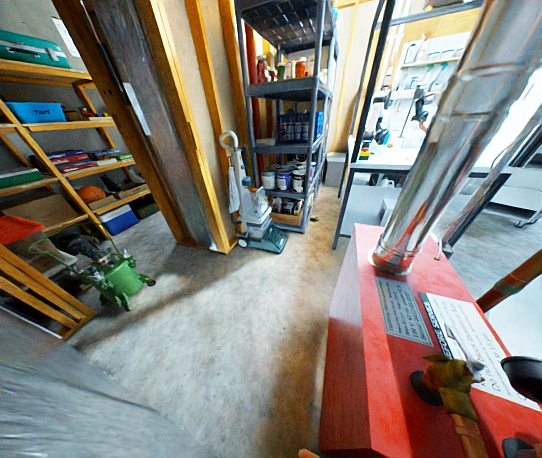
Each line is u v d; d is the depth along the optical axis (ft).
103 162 6.245
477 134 0.929
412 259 1.537
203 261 5.424
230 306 4.071
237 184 4.795
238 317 3.835
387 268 1.651
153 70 2.983
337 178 9.596
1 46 4.145
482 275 4.349
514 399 0.917
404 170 3.571
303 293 4.240
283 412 2.571
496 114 0.868
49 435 0.795
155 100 3.319
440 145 1.042
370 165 3.722
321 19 3.166
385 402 0.938
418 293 1.465
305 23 4.434
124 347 3.464
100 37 3.281
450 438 0.825
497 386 0.962
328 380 2.323
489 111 0.874
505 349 1.102
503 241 5.328
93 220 6.163
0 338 1.532
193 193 4.472
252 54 4.613
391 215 1.496
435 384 0.850
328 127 8.790
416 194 1.238
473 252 5.023
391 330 1.236
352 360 1.387
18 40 4.342
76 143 6.728
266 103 6.995
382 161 3.787
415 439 0.829
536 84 2.914
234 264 5.227
